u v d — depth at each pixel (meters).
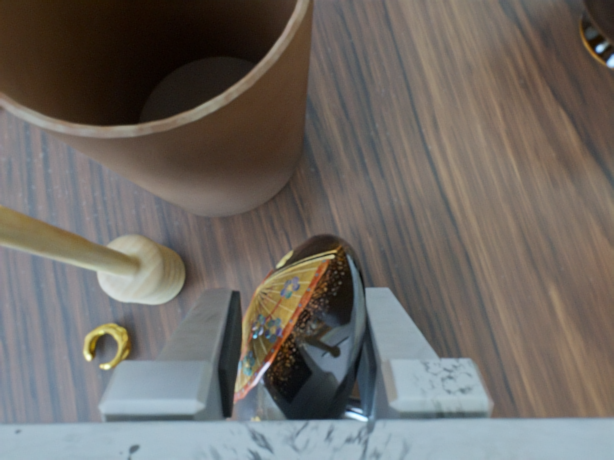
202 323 0.107
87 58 0.139
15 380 0.163
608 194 0.171
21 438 0.069
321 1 0.189
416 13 0.187
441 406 0.081
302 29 0.091
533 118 0.177
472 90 0.180
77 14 0.130
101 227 0.173
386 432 0.070
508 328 0.162
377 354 0.100
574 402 0.157
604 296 0.164
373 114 0.179
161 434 0.070
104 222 0.173
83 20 0.132
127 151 0.092
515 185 0.172
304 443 0.069
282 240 0.170
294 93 0.110
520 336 0.162
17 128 0.182
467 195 0.172
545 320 0.163
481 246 0.168
